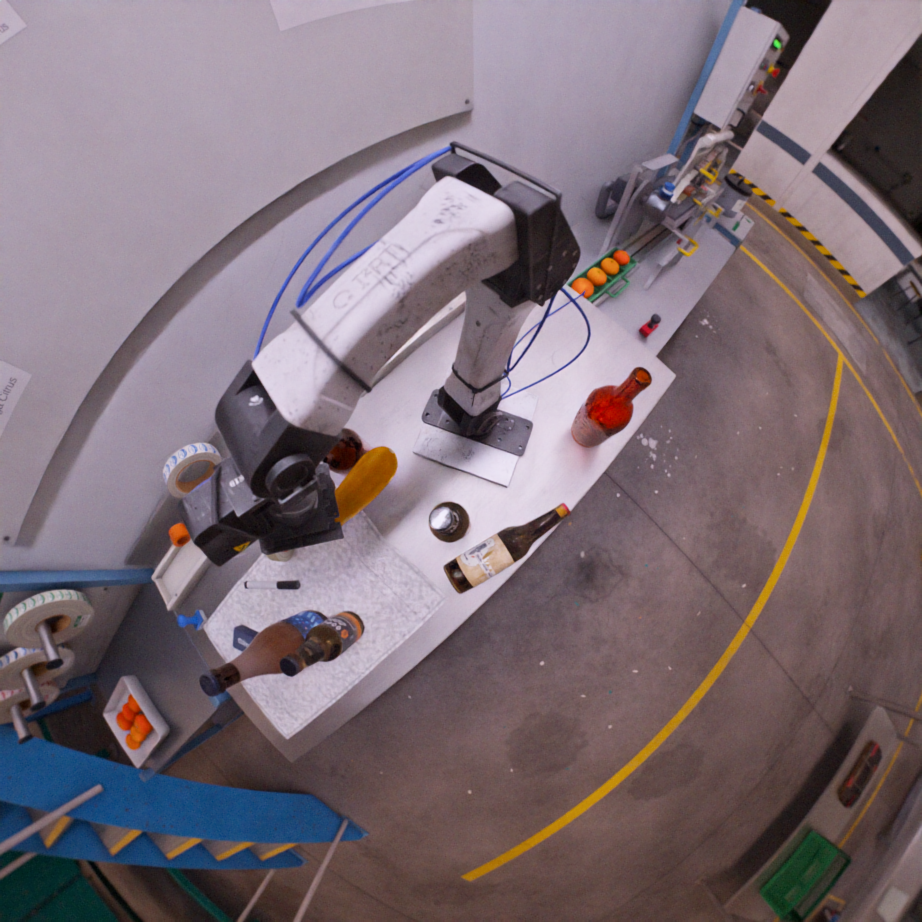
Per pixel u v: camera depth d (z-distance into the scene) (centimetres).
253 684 47.4
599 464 58.9
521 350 64.3
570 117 52.3
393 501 57.3
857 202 120.7
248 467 16.2
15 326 11.2
